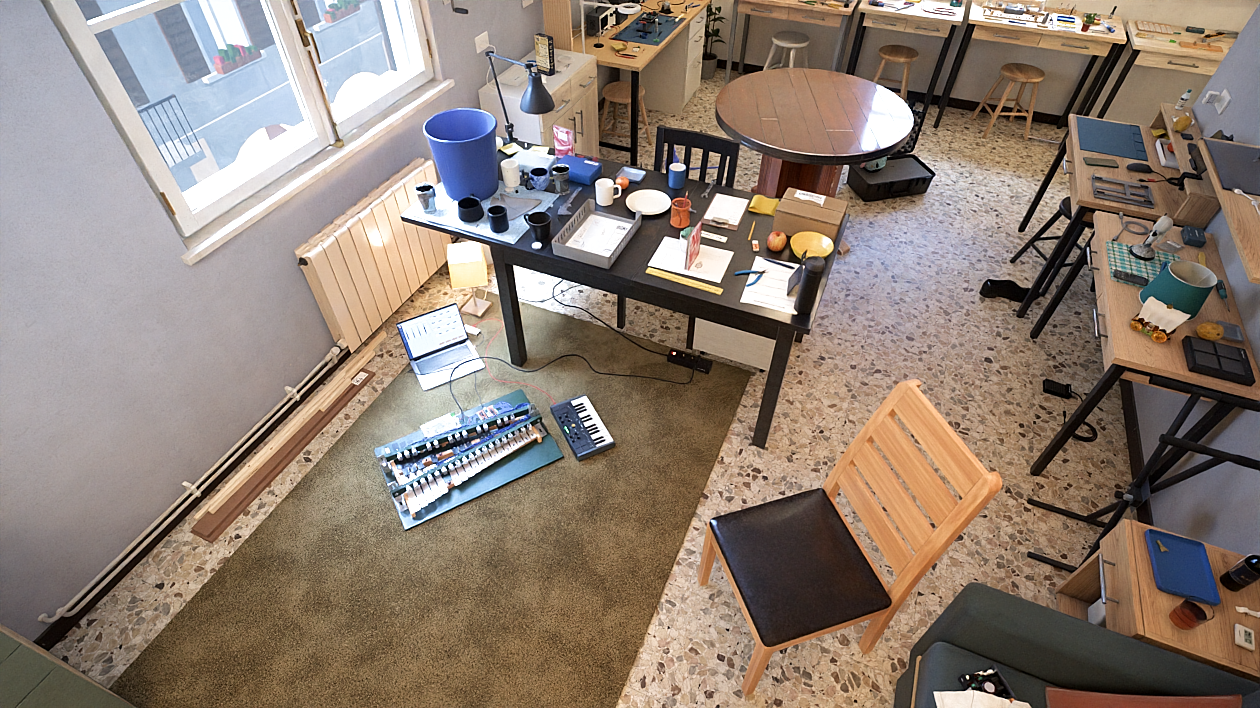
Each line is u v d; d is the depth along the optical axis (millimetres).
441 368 3206
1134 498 2233
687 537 2588
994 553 2538
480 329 3416
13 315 1902
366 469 2804
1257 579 1794
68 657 2270
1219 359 2205
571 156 3082
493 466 2793
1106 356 2404
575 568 2486
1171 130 3149
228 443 2763
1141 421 2872
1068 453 2871
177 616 2358
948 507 1711
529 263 2698
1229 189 2269
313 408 2981
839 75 3858
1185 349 2267
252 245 2587
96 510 2309
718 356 3293
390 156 3166
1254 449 2118
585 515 2644
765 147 3283
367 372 3196
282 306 2818
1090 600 2308
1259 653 1735
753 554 2025
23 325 1933
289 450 2845
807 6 4743
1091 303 3574
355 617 2356
